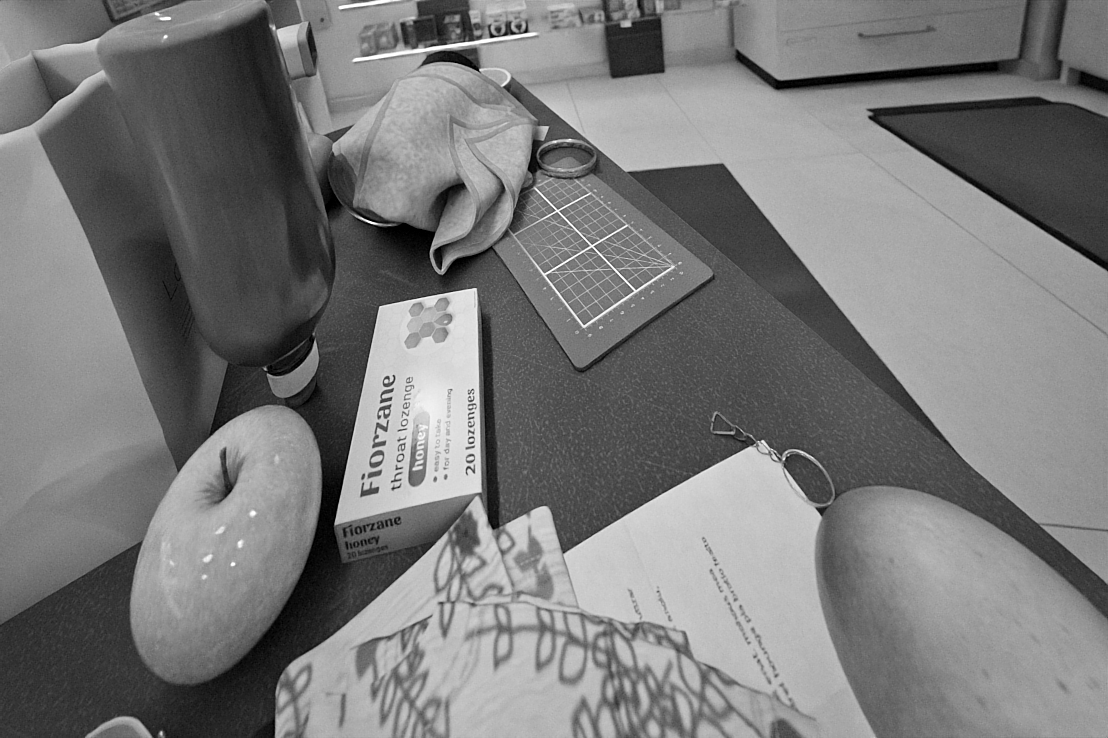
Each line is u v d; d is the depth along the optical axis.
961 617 0.198
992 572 0.206
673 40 2.828
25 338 0.269
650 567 0.257
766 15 2.419
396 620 0.250
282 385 0.333
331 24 2.831
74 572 0.299
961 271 1.504
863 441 0.292
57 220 0.258
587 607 0.249
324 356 0.377
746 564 0.255
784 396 0.312
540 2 2.775
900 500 0.231
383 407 0.313
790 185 1.860
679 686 0.224
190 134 0.256
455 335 0.345
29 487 0.285
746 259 1.588
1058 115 2.084
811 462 0.285
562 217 0.457
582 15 2.559
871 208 1.730
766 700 0.223
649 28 2.725
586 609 0.248
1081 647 0.193
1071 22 2.196
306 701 0.233
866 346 1.334
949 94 2.289
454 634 0.237
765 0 2.407
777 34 2.354
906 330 1.364
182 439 0.314
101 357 0.277
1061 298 1.424
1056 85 2.278
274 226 0.286
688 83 2.648
